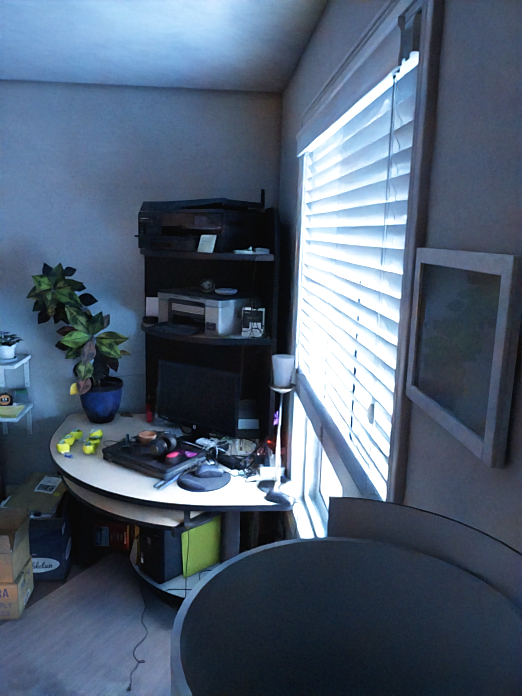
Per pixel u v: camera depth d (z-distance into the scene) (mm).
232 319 2525
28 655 2389
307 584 252
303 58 2225
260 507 2154
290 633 255
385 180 1130
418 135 916
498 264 627
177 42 2175
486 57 710
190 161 2955
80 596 2779
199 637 216
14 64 2539
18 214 2945
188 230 2811
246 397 3135
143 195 2971
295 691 262
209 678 227
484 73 714
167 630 2561
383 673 256
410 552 241
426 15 887
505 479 650
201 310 2552
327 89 1664
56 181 2927
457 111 793
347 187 1528
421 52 903
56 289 3031
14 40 2207
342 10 1537
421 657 245
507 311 607
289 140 2620
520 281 601
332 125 1469
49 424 3169
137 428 2934
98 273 3031
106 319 2921
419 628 244
